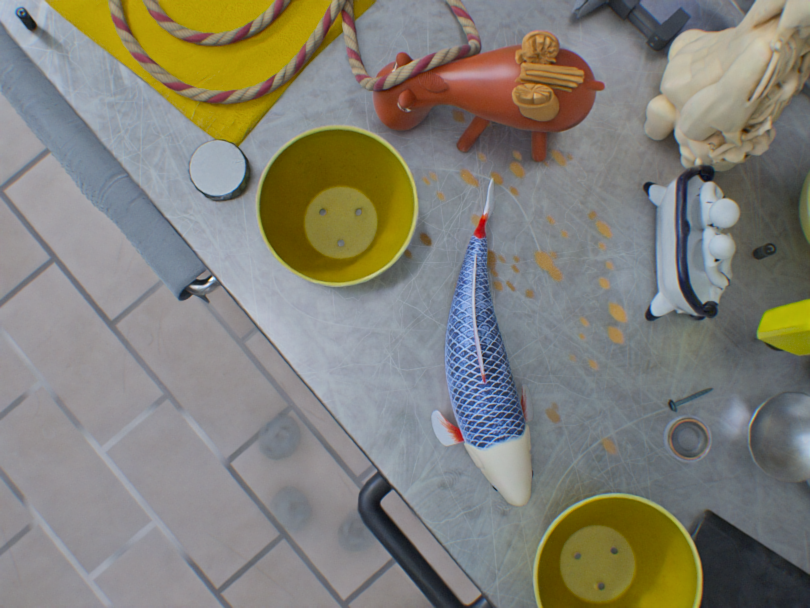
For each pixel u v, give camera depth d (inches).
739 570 28.76
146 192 30.19
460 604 33.06
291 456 62.91
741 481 29.37
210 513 62.55
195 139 30.34
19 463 62.83
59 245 64.18
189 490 62.69
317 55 30.60
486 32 30.68
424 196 30.18
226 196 29.60
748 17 23.95
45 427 63.05
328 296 29.88
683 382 29.65
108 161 39.48
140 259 64.10
